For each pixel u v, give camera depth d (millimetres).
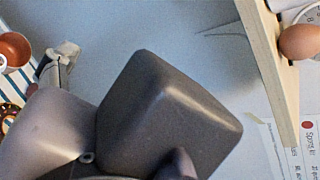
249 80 517
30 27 730
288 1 239
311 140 540
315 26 243
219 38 485
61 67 100
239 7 232
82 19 613
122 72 57
